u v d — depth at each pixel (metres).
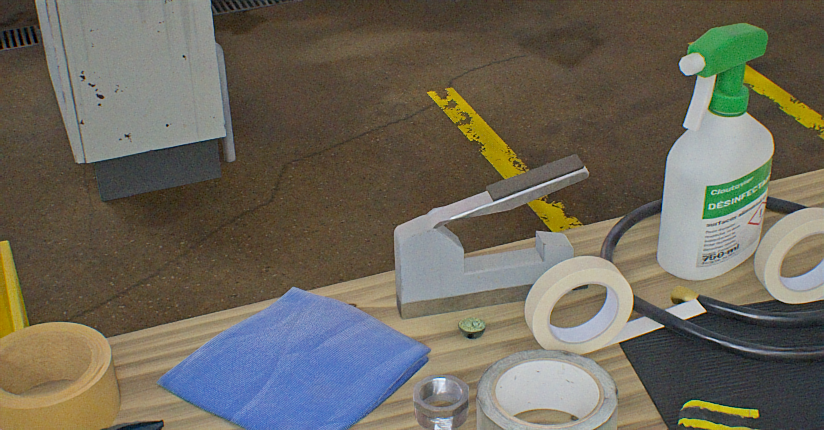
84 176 2.940
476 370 0.979
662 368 0.968
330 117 3.177
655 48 3.509
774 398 0.934
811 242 1.127
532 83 3.326
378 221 2.741
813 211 1.003
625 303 0.978
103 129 2.724
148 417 0.938
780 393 0.939
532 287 0.965
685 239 1.053
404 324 1.033
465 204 1.004
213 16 3.775
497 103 3.227
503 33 3.618
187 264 2.609
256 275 2.569
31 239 2.705
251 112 3.211
